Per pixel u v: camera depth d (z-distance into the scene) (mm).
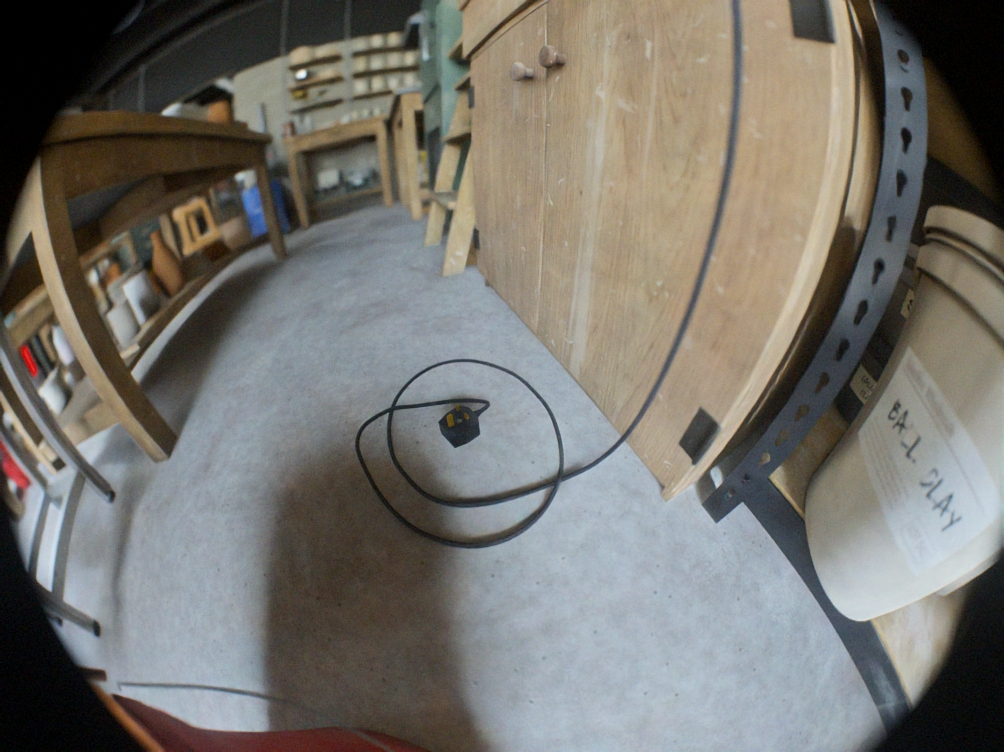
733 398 214
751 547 280
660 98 170
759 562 259
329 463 401
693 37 104
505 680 198
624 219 279
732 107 99
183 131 289
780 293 151
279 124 1708
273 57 1144
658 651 206
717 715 119
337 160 2280
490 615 257
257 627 188
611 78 202
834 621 113
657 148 203
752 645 175
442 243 1258
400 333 679
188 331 786
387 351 624
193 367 590
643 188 239
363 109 2043
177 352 664
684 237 219
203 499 304
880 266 240
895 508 72
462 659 215
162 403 462
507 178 497
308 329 713
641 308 300
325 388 532
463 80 738
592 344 409
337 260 1189
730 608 224
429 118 1190
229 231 944
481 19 319
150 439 295
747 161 134
